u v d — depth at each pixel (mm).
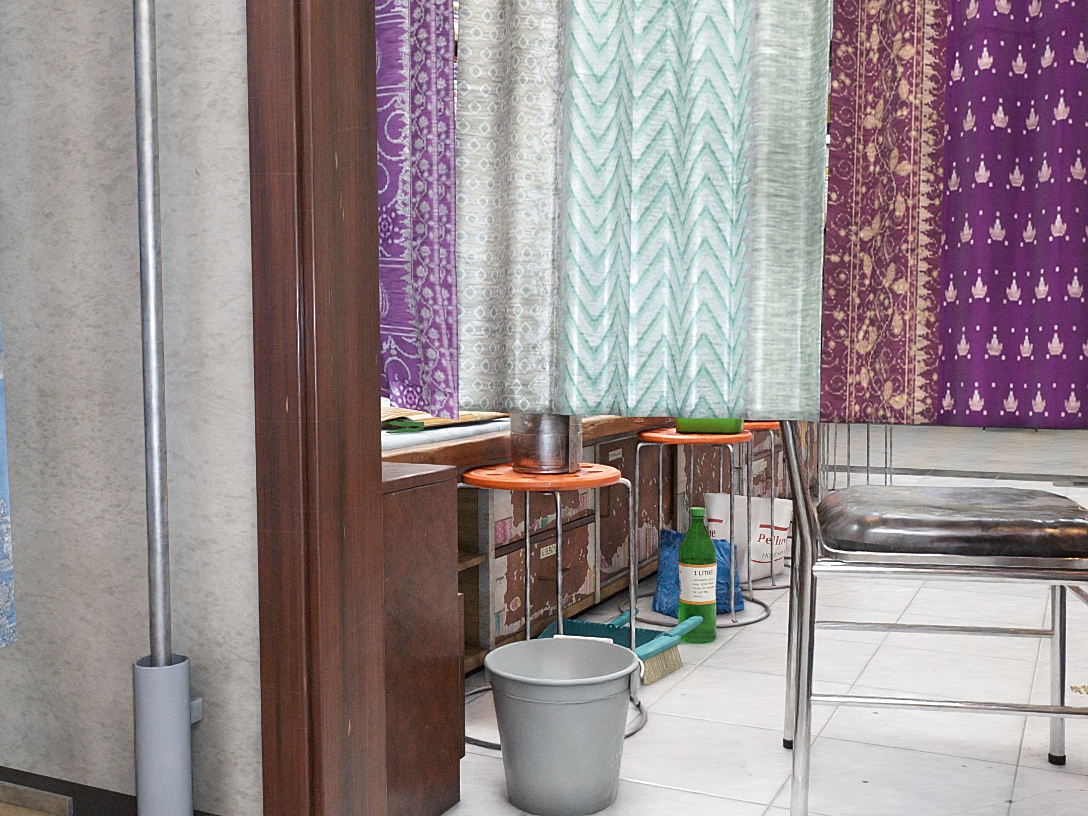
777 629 2560
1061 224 1166
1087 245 1179
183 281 1295
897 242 1240
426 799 1540
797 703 1441
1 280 1422
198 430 1298
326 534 1243
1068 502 1570
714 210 1347
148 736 1252
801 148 1319
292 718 1249
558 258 1446
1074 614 2683
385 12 1387
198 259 1283
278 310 1224
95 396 1364
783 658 2331
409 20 1376
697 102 1336
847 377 1283
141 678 1249
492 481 1853
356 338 1285
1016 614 2685
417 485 1502
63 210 1369
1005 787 1664
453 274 1413
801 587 1432
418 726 1517
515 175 1438
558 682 1522
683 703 2050
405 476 1478
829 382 1270
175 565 1325
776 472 4189
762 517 3060
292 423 1225
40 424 1407
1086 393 1180
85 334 1365
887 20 1263
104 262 1345
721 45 1346
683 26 1361
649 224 1377
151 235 1237
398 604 1467
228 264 1265
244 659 1288
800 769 1442
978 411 1199
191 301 1291
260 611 1259
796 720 1443
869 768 1739
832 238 1268
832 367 1272
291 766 1253
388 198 1402
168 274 1304
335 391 1252
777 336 1314
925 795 1636
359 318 1290
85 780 1409
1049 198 1177
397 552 1462
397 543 1462
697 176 1338
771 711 2004
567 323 1409
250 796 1296
